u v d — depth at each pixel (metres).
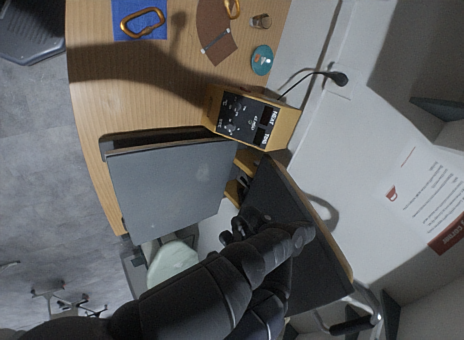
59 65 0.544
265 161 0.427
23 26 0.238
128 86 0.314
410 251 0.283
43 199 0.855
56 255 1.157
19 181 0.667
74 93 0.246
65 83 0.622
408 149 0.272
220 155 0.482
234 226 0.140
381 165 0.338
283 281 0.068
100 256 1.603
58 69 0.553
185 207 0.533
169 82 0.369
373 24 0.239
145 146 0.335
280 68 0.513
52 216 0.968
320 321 0.318
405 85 0.239
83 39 0.195
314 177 0.520
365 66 0.302
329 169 0.470
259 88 0.564
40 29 0.294
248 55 0.445
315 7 0.333
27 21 0.238
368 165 0.369
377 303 0.200
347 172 0.424
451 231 0.190
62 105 0.676
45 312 1.395
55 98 0.626
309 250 0.238
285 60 0.487
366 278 0.396
